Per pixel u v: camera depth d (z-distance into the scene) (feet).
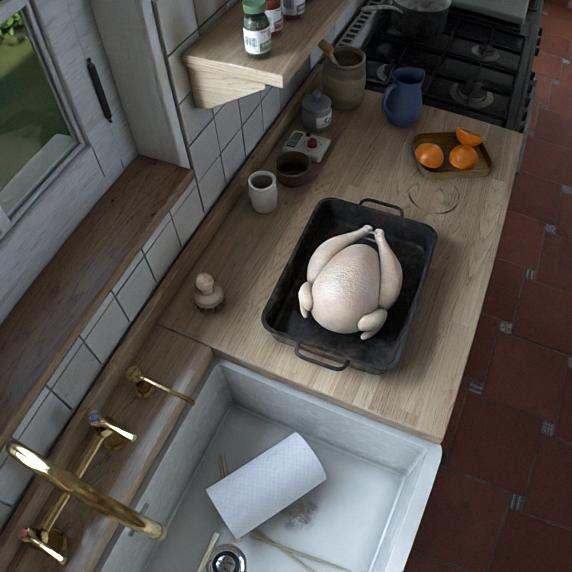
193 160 3.396
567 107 9.446
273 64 2.707
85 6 2.447
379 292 3.315
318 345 3.173
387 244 3.520
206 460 3.843
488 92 5.106
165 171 3.273
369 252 3.414
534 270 7.299
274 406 3.725
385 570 2.746
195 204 3.640
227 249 3.873
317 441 3.906
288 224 3.992
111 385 3.210
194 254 3.731
